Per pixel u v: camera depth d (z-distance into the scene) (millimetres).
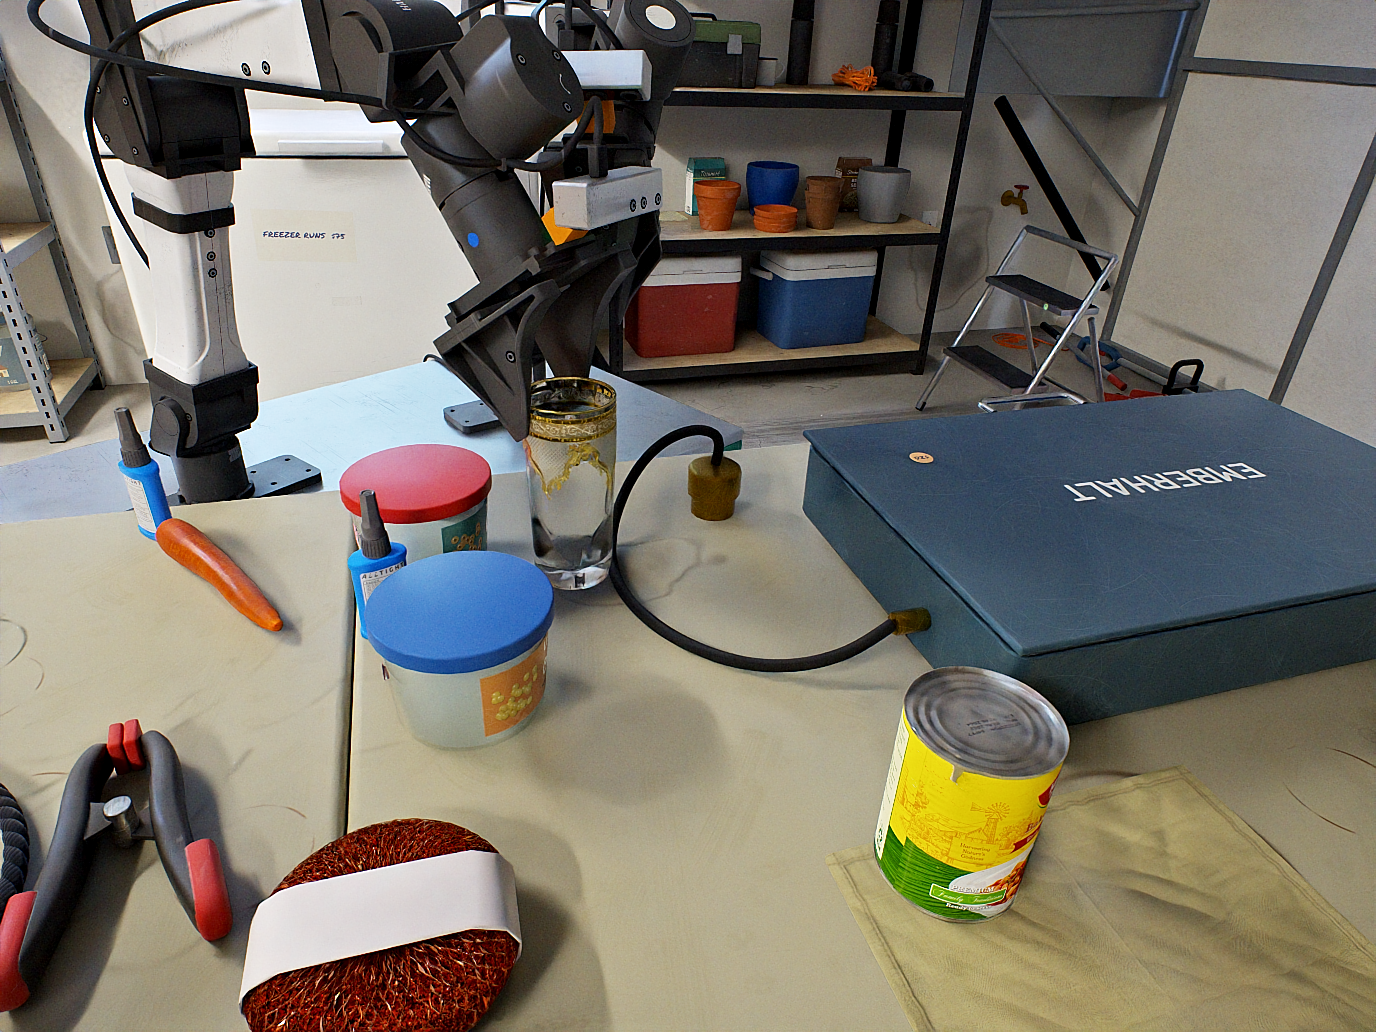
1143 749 539
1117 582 547
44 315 2687
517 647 483
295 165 2139
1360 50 2509
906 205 3376
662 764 512
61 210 2568
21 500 879
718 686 574
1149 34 3018
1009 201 3468
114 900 420
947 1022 384
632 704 555
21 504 872
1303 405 2793
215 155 687
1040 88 2925
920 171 3324
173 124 649
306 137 2114
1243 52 2852
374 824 427
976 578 544
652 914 426
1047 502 637
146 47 613
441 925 369
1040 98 3325
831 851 463
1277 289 2832
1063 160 3485
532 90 495
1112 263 2377
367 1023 338
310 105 2627
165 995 382
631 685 571
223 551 690
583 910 426
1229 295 3002
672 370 2924
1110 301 3555
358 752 511
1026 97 3306
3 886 411
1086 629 502
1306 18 2645
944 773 388
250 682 559
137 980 387
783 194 2996
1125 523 614
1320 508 647
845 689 576
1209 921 433
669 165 3032
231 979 389
